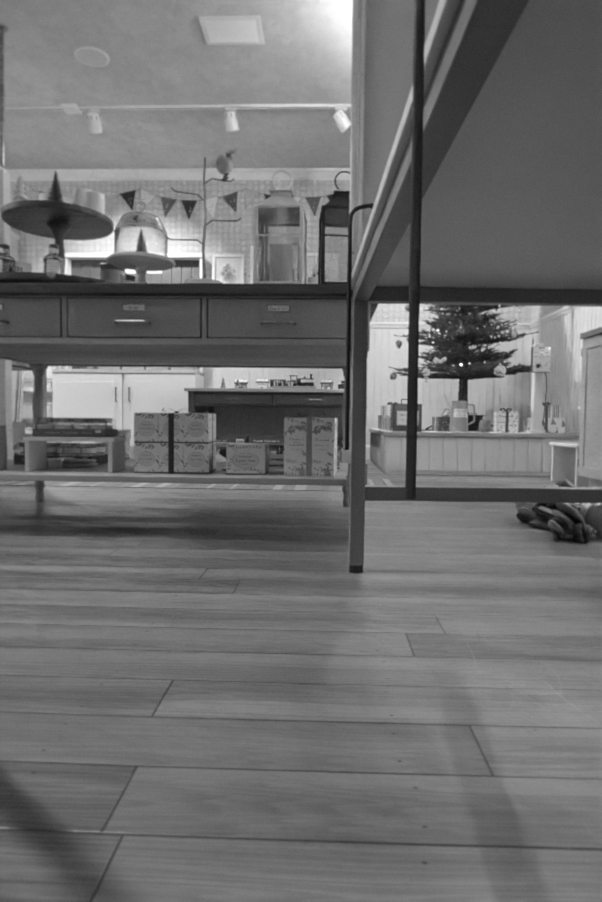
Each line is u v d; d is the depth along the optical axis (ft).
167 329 5.937
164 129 15.756
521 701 2.676
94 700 2.639
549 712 2.576
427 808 1.929
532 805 1.948
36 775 2.079
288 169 18.150
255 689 2.769
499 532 6.739
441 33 1.628
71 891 1.569
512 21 1.401
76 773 2.095
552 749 2.284
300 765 2.163
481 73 1.615
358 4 4.719
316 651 3.232
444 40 1.658
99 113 14.941
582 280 4.468
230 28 11.548
